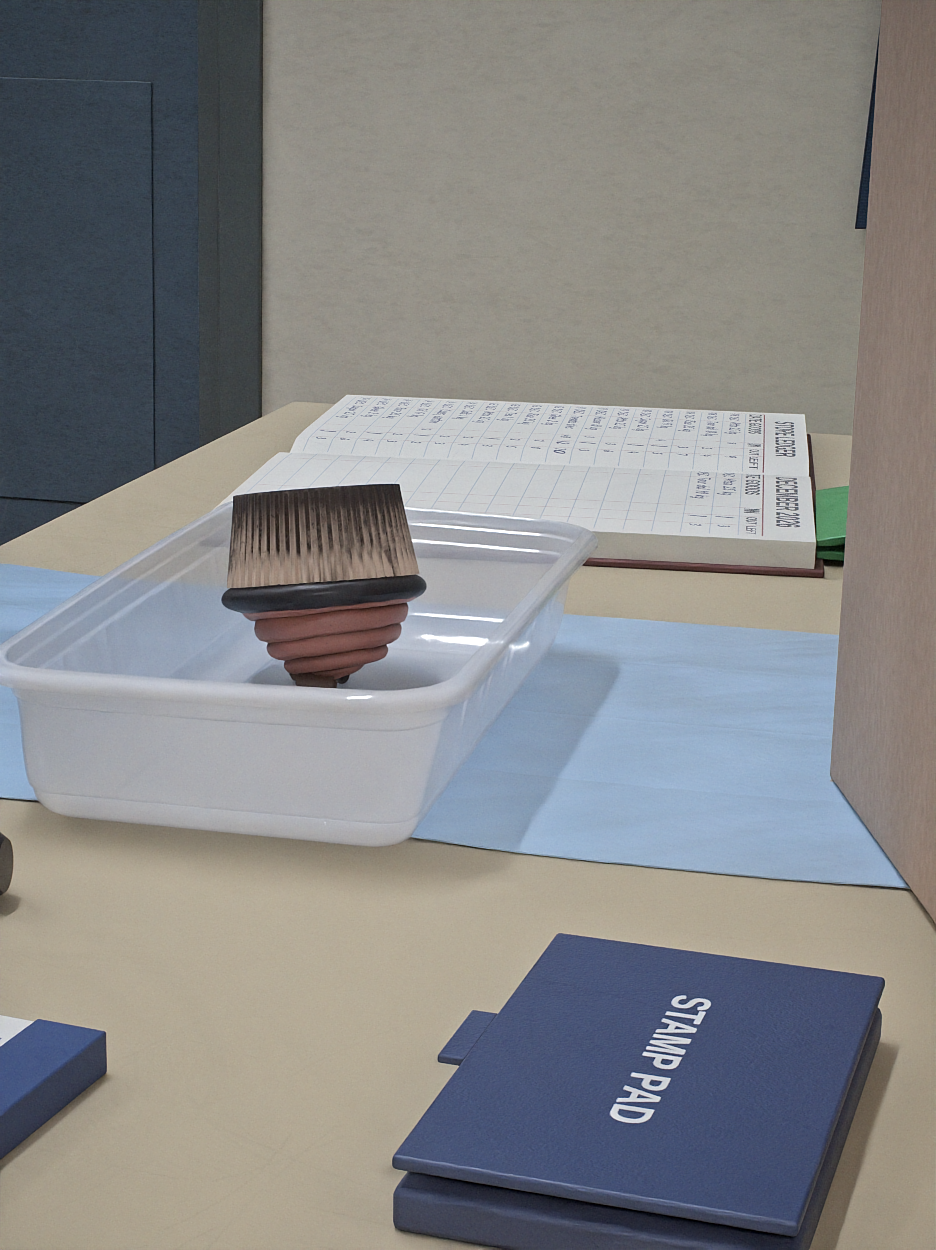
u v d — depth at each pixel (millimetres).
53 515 2873
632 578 943
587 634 851
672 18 2462
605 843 634
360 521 738
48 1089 467
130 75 2719
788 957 561
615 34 2479
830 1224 436
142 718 734
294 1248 423
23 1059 474
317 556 732
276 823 642
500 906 589
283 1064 497
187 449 2812
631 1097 450
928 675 581
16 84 2750
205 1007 525
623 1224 416
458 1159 424
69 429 2838
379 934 569
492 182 2546
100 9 2708
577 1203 423
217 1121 471
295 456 1108
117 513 1043
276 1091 484
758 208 2488
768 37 2444
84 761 691
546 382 2585
